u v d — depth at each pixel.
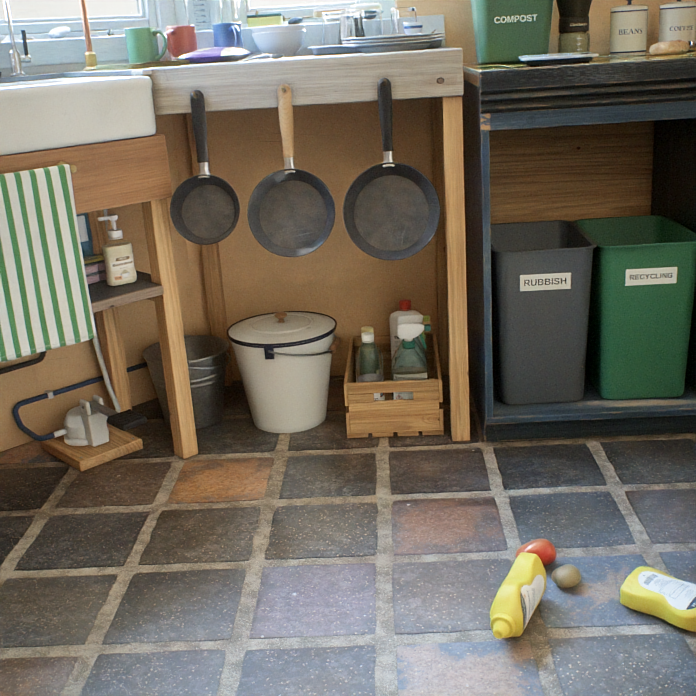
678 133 2.369
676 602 1.565
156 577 1.831
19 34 2.379
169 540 1.966
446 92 2.056
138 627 1.676
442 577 1.768
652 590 1.599
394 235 2.130
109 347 2.496
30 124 1.881
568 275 2.208
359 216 2.131
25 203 1.859
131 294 2.140
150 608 1.730
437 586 1.740
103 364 2.530
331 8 2.663
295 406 2.433
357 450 2.341
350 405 2.379
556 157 2.614
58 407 2.559
